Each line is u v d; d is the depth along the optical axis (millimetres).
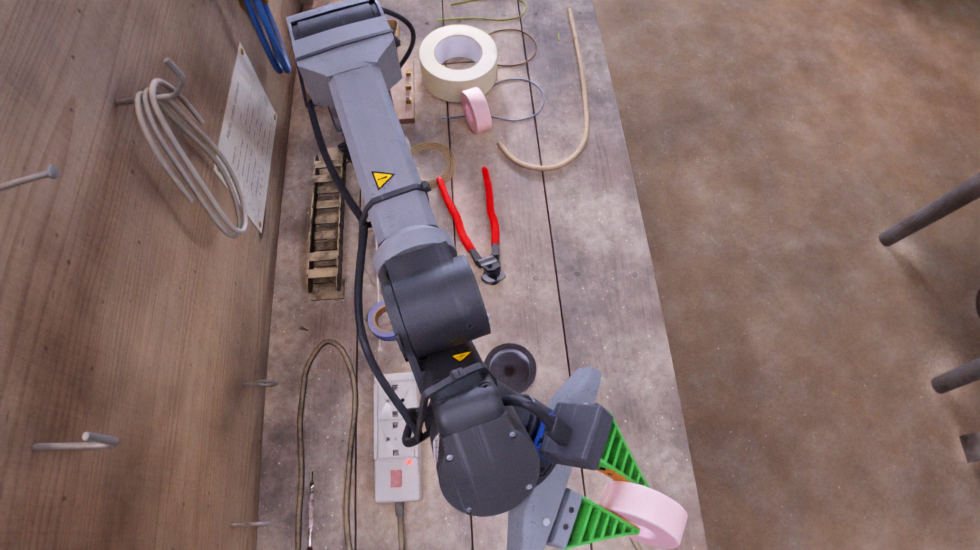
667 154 1901
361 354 745
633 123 1957
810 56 2088
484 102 834
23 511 310
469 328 340
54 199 363
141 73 478
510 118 903
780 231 1773
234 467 611
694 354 1611
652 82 2035
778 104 1989
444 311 332
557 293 777
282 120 868
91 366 389
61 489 345
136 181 464
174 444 492
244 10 689
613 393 718
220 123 641
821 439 1501
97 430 389
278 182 833
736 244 1756
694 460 1488
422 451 692
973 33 2153
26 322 330
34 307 338
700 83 2032
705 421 1531
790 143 1916
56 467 343
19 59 333
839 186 1841
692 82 2034
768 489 1451
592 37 976
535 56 958
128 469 421
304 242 816
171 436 489
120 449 413
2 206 316
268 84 812
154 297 481
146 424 452
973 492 1422
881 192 1829
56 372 353
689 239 1765
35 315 338
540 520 371
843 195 1826
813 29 2150
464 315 335
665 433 695
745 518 1422
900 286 1685
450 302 332
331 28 452
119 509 403
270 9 834
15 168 328
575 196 840
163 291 497
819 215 1795
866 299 1670
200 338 560
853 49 2105
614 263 794
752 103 1991
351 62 423
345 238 818
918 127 1944
